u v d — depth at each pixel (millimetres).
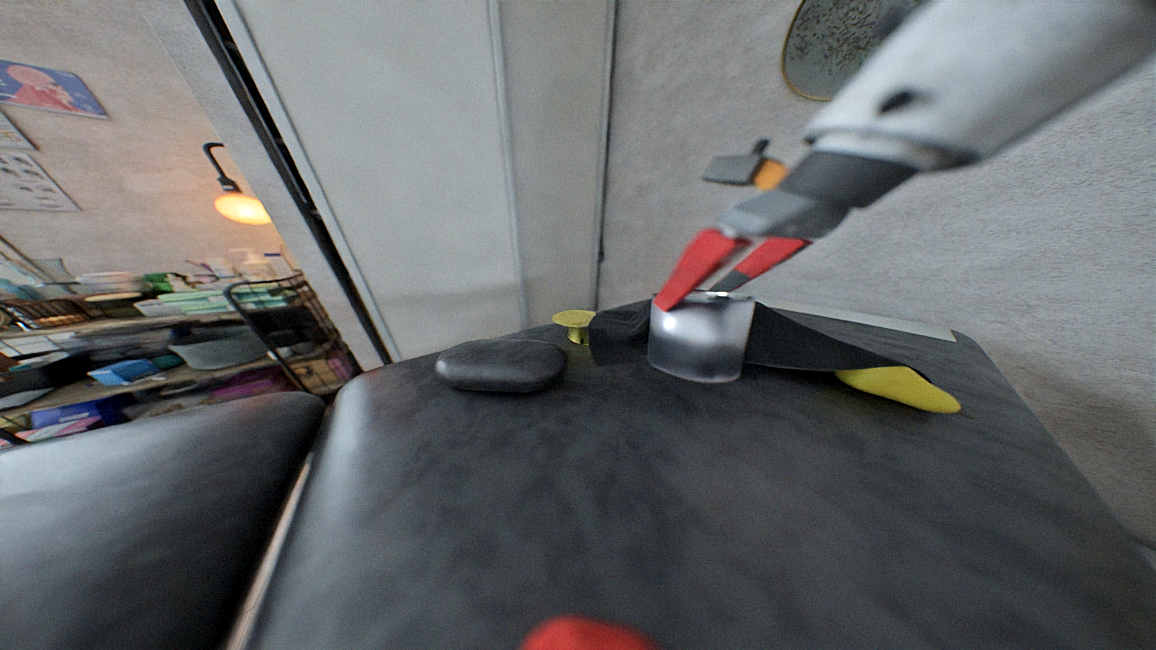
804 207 138
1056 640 116
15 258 794
